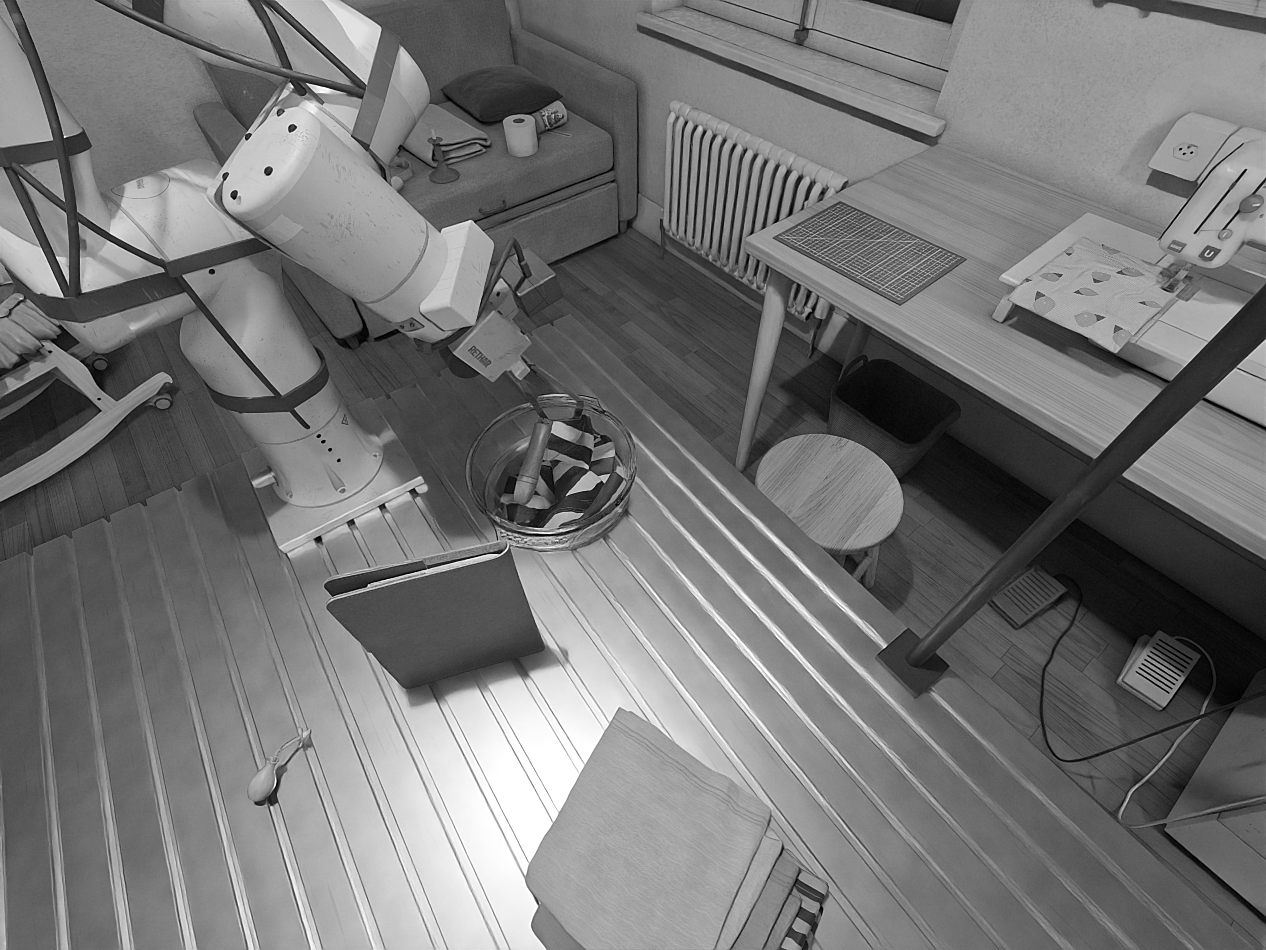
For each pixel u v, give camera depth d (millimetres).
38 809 625
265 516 865
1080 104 1227
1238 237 789
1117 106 1184
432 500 868
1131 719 1332
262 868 590
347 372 2079
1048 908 564
